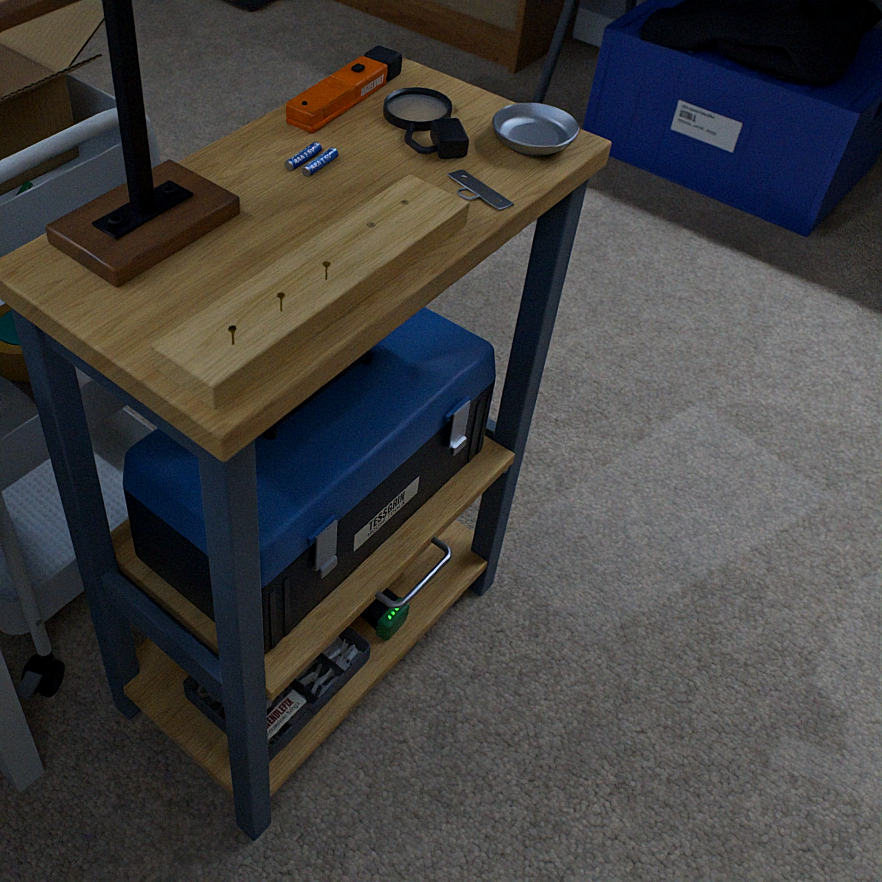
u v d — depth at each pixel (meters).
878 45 2.107
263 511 0.963
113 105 1.099
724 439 1.701
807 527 1.569
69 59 1.080
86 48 2.723
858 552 1.535
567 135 0.961
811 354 1.852
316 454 1.015
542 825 1.241
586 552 1.535
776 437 1.705
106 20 0.736
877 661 1.402
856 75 2.013
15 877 1.198
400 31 2.796
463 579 1.394
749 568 1.514
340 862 1.210
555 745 1.315
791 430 1.716
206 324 0.744
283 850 1.220
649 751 1.309
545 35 2.645
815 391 1.783
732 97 2.060
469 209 0.890
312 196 0.904
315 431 1.038
